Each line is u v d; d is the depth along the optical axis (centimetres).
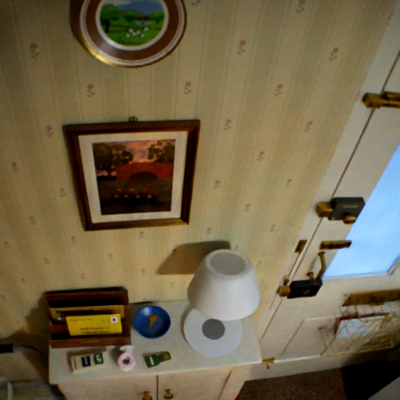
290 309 166.6
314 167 99.8
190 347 136.5
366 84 80.7
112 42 63.8
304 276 145.7
